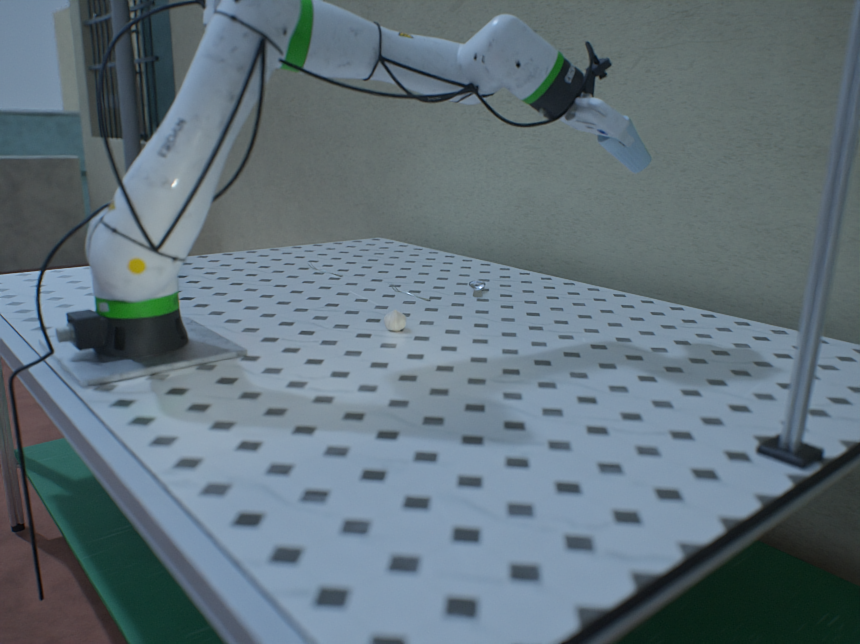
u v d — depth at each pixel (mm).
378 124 2651
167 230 985
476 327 1453
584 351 1314
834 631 1298
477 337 1384
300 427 957
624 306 1656
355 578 643
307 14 1169
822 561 1627
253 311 1531
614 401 1077
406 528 724
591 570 663
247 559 667
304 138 3068
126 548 1493
